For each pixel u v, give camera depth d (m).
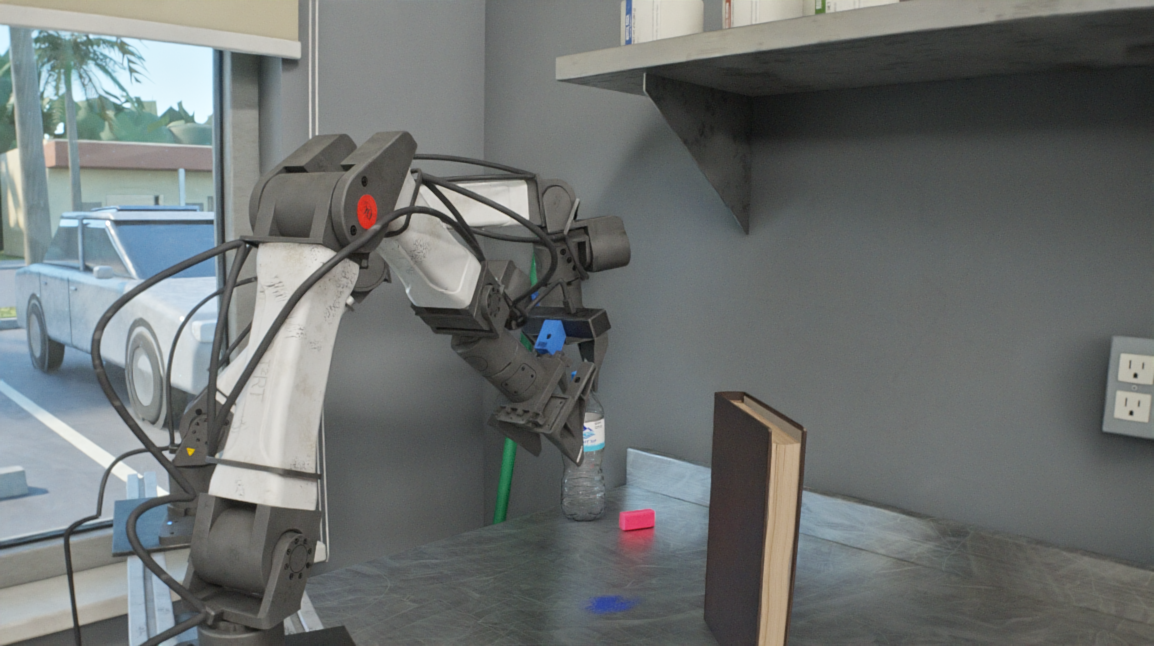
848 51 0.843
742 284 1.208
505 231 1.551
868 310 1.078
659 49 0.950
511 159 1.523
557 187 1.073
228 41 1.190
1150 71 0.821
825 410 1.134
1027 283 0.936
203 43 1.165
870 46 0.815
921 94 1.000
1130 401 0.827
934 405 1.027
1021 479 0.958
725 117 1.125
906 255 1.035
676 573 0.998
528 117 1.482
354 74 1.369
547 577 0.983
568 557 1.045
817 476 1.151
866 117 1.053
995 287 0.962
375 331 1.454
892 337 1.058
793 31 0.831
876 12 0.769
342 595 0.922
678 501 1.265
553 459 1.517
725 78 1.026
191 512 0.997
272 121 1.313
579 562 1.029
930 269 1.015
